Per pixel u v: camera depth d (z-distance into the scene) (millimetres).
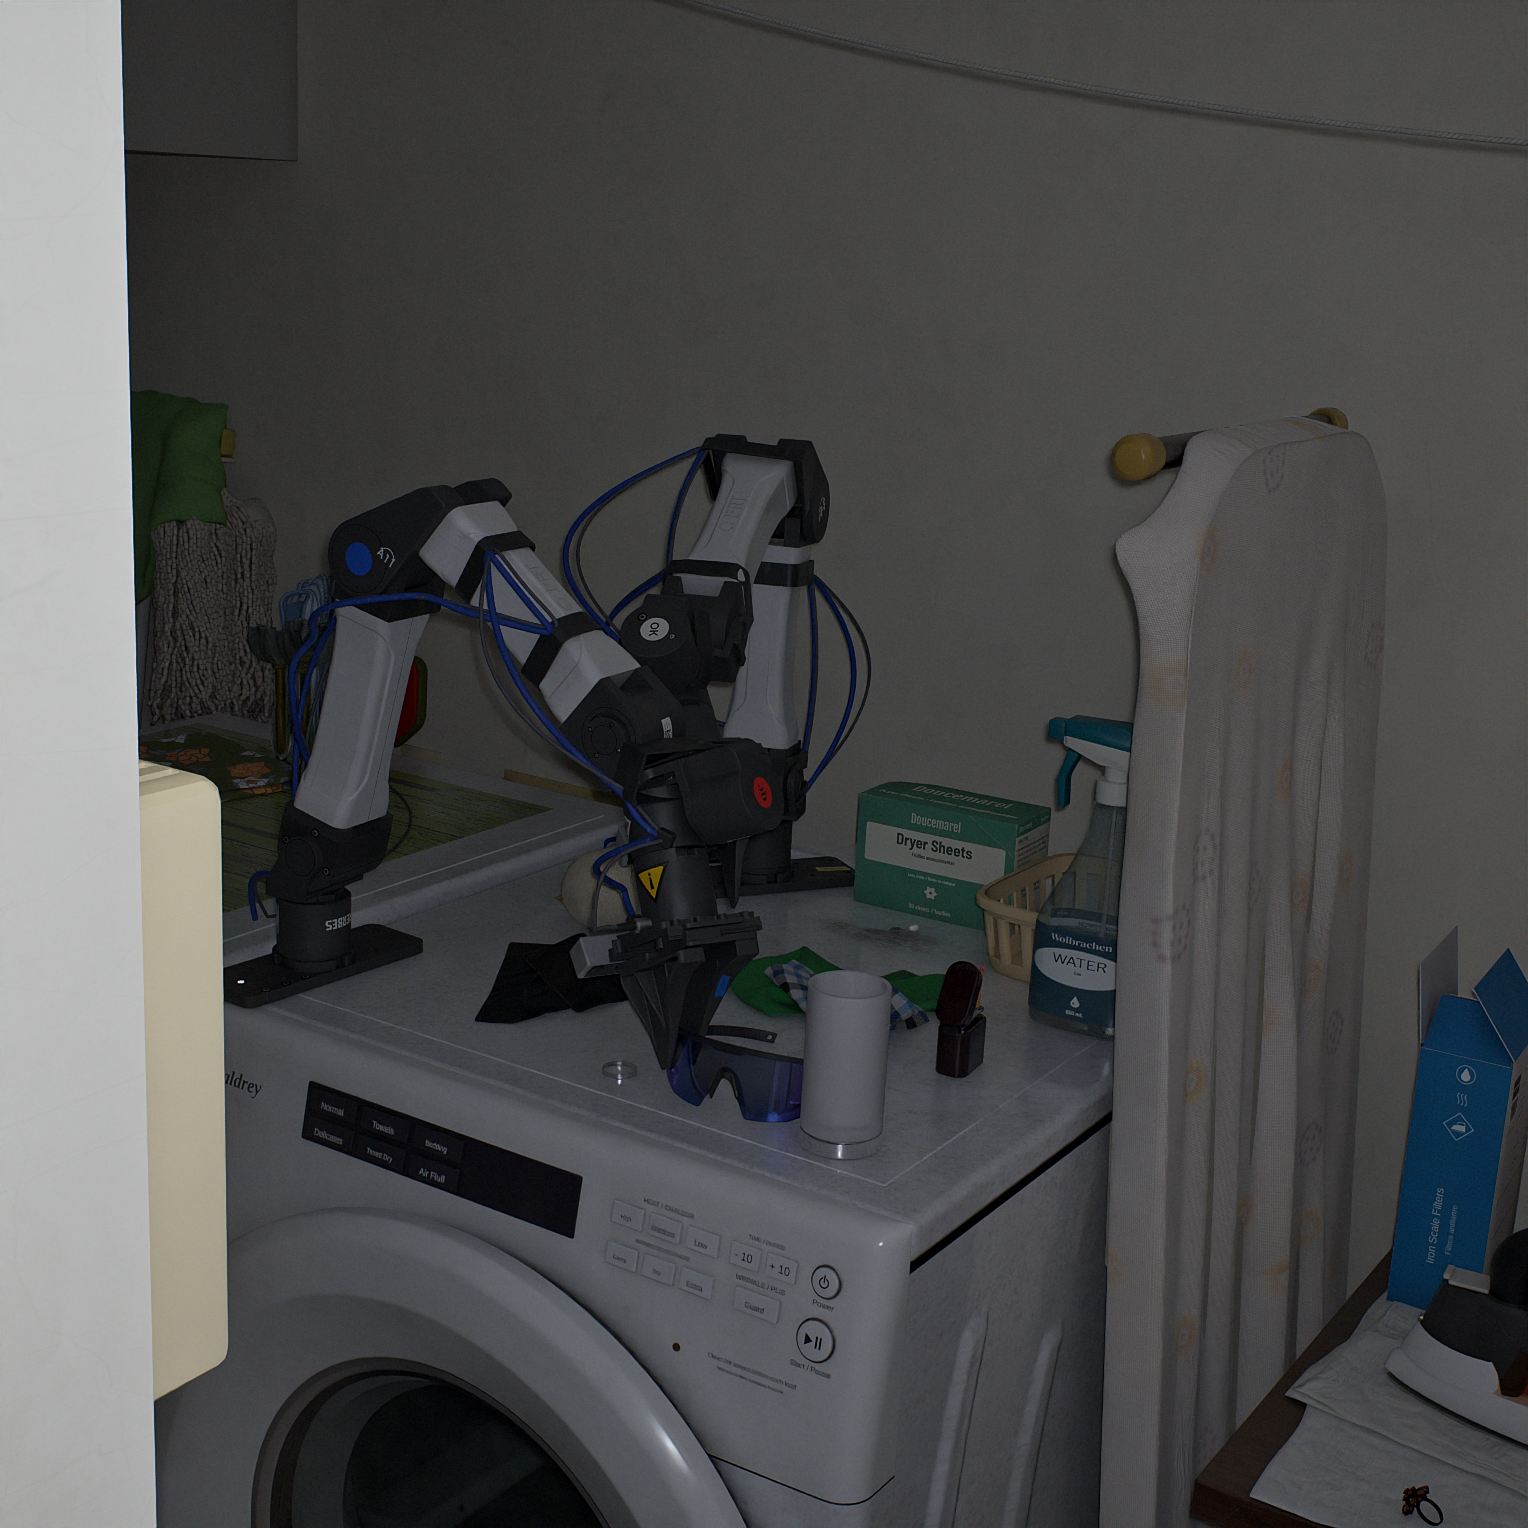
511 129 2449
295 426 2721
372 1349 1632
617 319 2415
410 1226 1563
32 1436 367
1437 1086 1742
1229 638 1605
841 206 2232
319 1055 1679
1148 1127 1614
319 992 1784
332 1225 1600
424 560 1653
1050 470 2155
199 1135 399
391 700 1734
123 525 349
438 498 1619
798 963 1854
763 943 1960
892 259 2210
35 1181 358
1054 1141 1608
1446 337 1918
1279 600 1688
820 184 2241
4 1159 352
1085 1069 1708
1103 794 1734
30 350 328
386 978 1824
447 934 1940
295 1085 1691
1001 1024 1792
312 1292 1613
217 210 2728
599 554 2490
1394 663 1998
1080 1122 1645
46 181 325
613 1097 1607
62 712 345
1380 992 2063
